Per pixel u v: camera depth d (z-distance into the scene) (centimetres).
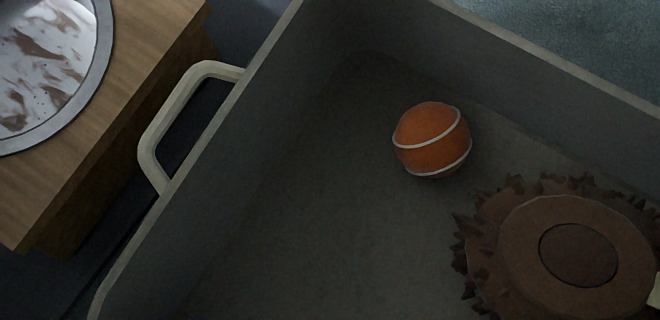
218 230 62.0
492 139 64.0
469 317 60.7
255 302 62.7
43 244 60.5
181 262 58.9
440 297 61.3
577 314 53.3
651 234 55.7
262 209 64.5
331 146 65.2
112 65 58.4
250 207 64.6
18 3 65.5
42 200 56.3
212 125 53.3
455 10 53.6
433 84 65.6
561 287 53.6
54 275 65.1
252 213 64.5
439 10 54.3
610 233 54.1
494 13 67.2
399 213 63.3
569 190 56.8
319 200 64.2
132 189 66.2
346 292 62.1
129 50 58.5
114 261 65.3
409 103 65.4
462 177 63.5
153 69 58.0
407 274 62.0
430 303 61.3
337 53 65.0
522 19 66.9
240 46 68.4
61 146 57.2
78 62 63.6
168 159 66.6
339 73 66.7
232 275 63.4
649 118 51.0
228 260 63.7
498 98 61.5
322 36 60.8
